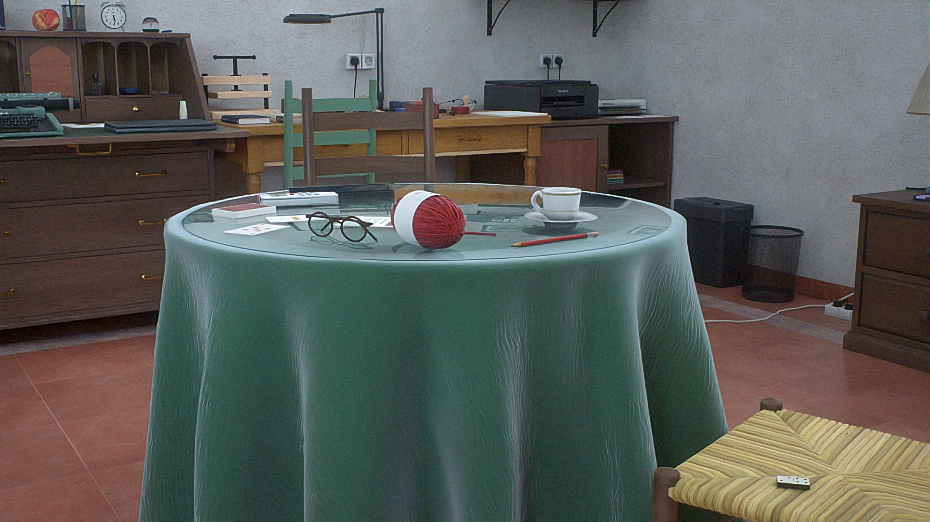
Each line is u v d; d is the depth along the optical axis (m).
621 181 4.992
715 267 4.506
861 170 4.103
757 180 4.572
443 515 1.529
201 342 1.651
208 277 1.535
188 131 3.390
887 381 3.223
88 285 3.623
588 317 1.496
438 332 1.437
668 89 4.998
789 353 3.524
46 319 3.563
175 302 1.658
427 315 1.434
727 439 1.550
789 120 4.387
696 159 4.883
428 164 2.818
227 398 1.504
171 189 3.721
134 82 4.045
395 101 4.558
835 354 3.513
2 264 3.472
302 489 1.589
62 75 3.716
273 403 1.532
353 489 1.434
